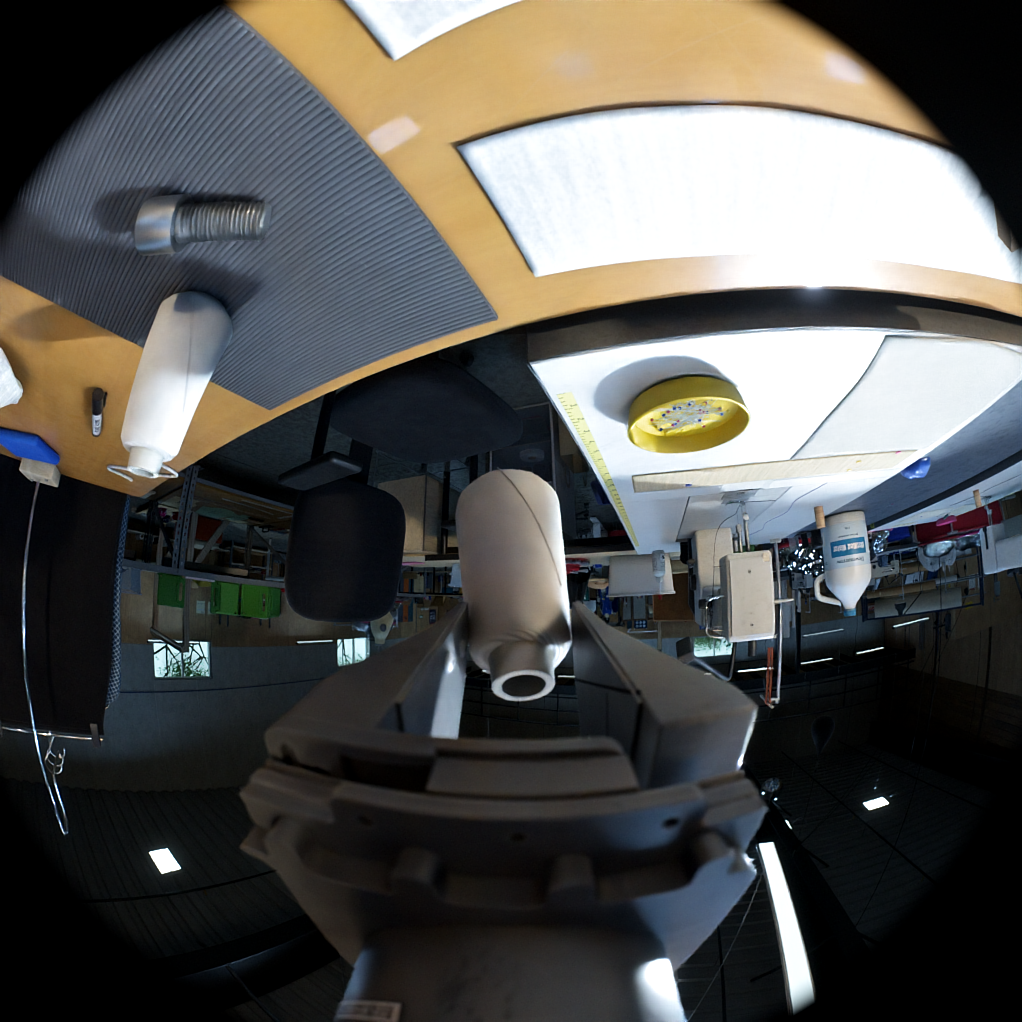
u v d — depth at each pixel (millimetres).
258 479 2776
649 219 130
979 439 226
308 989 1112
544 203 129
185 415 152
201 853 2816
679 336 194
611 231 142
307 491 913
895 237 79
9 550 286
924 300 112
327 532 970
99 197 54
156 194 74
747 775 6532
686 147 87
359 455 1114
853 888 1582
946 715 3522
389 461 2483
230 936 1427
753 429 302
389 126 86
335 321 202
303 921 1908
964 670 3321
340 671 71
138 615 4714
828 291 152
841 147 53
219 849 3164
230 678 6481
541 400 1710
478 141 97
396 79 65
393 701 61
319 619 933
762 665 9631
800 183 82
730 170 91
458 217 139
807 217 99
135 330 155
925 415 201
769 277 149
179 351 138
